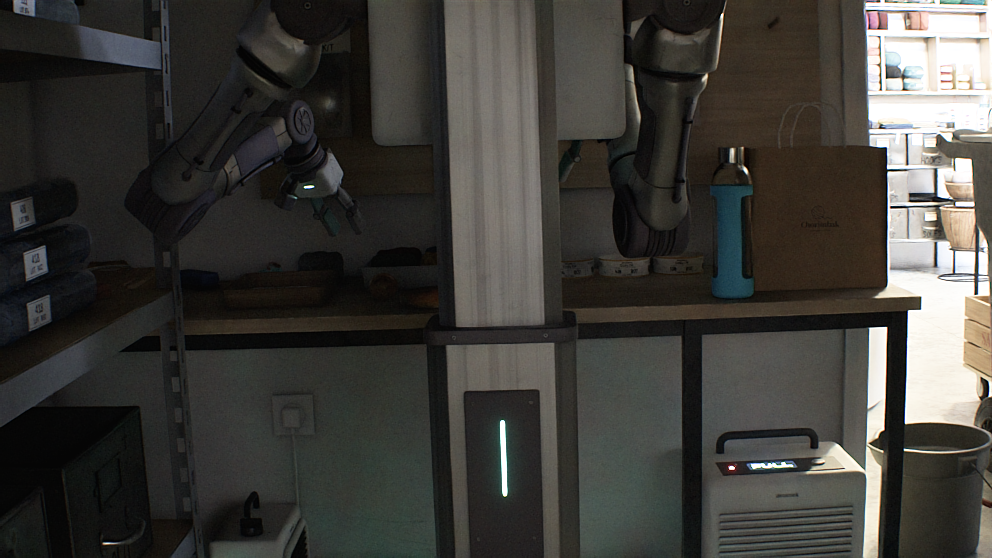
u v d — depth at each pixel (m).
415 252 2.272
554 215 1.275
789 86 2.331
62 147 2.364
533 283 1.272
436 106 1.264
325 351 2.419
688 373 1.936
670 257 2.246
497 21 1.237
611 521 2.465
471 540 1.294
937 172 8.440
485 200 1.262
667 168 1.532
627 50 1.767
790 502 2.037
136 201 1.520
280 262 2.395
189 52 2.340
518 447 1.278
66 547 1.426
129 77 2.346
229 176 1.646
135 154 2.367
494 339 1.264
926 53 8.354
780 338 2.415
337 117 2.292
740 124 2.341
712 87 2.331
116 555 1.597
